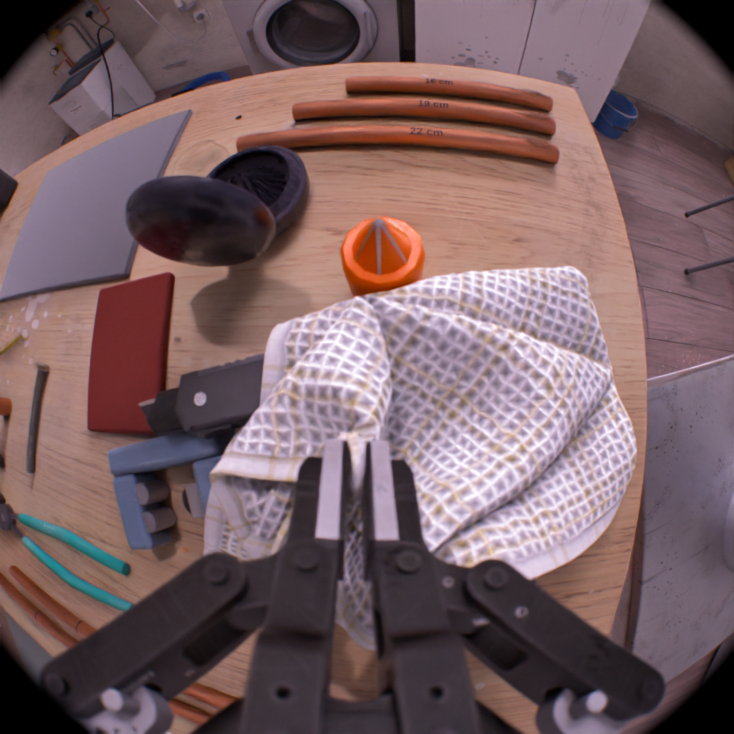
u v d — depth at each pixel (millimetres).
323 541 72
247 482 135
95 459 183
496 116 193
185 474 176
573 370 132
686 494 182
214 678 148
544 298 151
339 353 124
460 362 138
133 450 156
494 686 136
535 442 122
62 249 214
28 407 197
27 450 190
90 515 176
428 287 144
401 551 69
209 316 192
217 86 241
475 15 719
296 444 126
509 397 133
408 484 93
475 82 198
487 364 136
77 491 180
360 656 148
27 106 904
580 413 131
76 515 176
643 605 167
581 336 149
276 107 223
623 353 167
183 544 168
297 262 193
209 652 55
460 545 108
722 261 805
